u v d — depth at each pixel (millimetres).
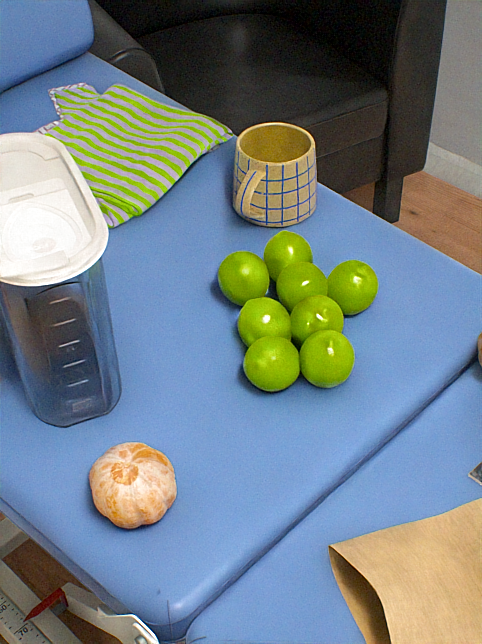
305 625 700
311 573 732
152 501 734
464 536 749
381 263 1001
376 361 897
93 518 772
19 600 1320
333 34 2006
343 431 835
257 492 789
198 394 869
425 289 970
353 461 817
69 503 784
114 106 1188
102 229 744
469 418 844
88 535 762
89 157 1118
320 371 840
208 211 1072
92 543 757
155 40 2053
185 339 922
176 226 1053
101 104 1189
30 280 711
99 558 750
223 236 1038
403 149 2009
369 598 715
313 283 909
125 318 945
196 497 786
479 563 731
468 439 826
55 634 1282
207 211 1072
